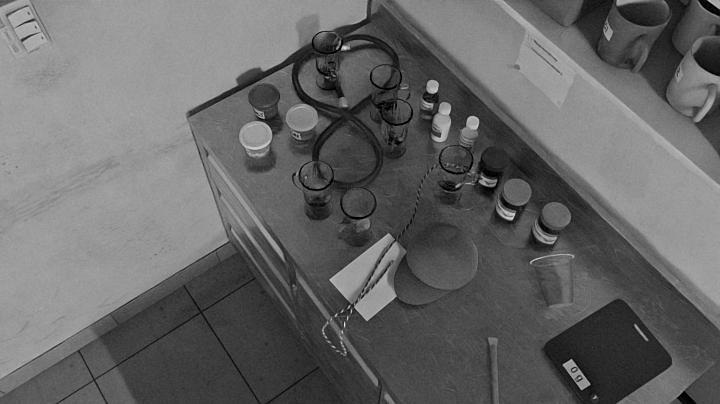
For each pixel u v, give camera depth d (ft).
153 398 7.058
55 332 6.810
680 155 2.940
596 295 4.758
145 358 7.276
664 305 4.653
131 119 5.252
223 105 5.570
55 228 5.640
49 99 4.616
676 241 4.408
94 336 7.314
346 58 5.863
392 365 4.470
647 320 4.669
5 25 3.887
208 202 6.805
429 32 5.605
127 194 5.903
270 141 5.179
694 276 4.439
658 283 4.582
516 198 4.776
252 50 5.538
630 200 4.579
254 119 5.502
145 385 7.126
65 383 7.122
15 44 4.017
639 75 3.157
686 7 3.120
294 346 7.378
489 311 4.680
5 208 5.113
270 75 5.747
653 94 3.099
